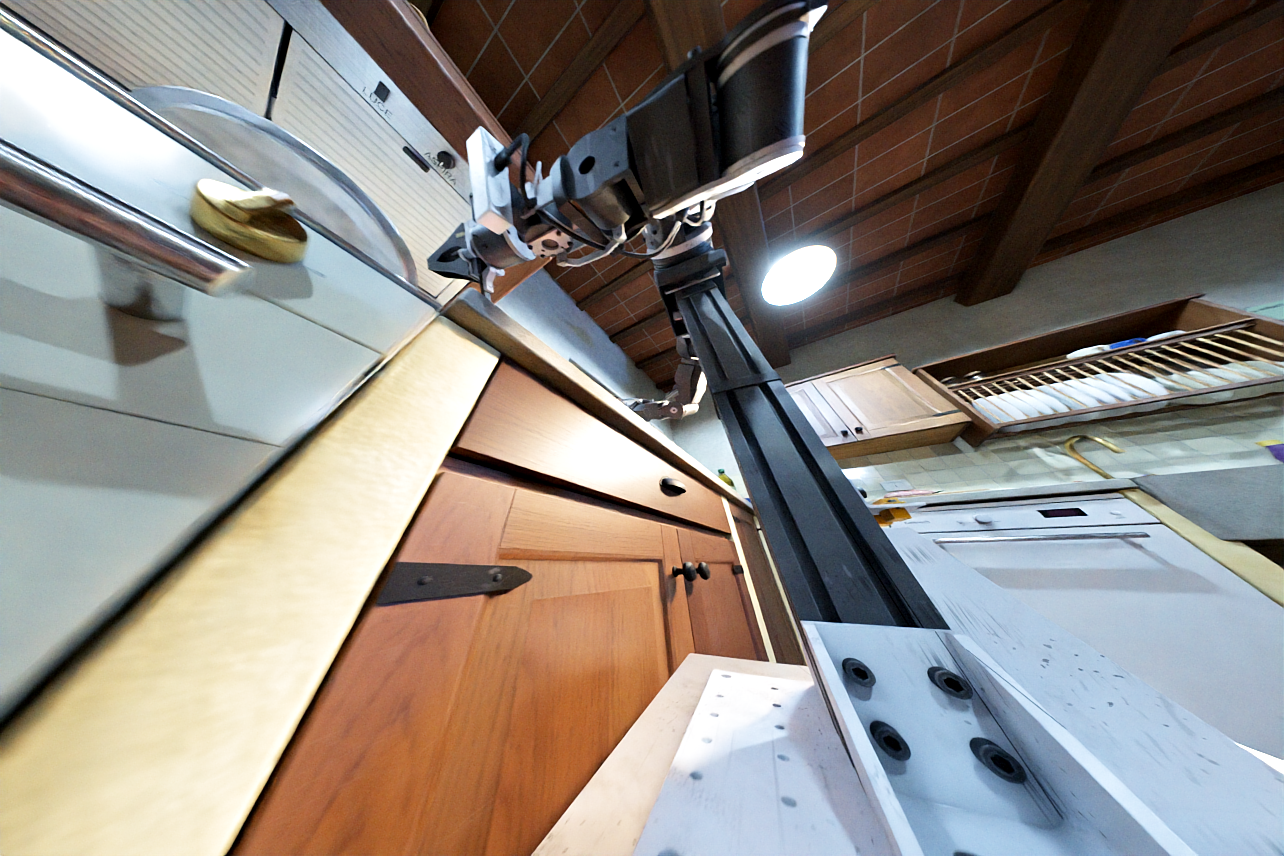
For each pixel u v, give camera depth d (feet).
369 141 1.885
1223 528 2.340
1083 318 5.077
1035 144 4.031
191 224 0.447
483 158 0.754
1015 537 2.822
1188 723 0.289
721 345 1.012
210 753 0.303
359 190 0.906
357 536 0.473
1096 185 4.746
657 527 1.406
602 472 1.195
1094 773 0.236
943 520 3.286
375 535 0.493
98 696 0.272
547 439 0.987
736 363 0.918
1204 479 2.503
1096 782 0.233
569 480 0.992
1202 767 0.273
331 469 0.481
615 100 3.880
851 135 4.070
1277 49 3.495
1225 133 4.174
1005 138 4.110
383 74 1.619
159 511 0.318
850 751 0.349
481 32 3.385
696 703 0.613
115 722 0.273
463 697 0.519
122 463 0.312
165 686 0.299
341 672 0.399
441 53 1.657
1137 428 3.999
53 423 0.290
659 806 0.320
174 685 0.303
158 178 0.438
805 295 4.889
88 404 0.310
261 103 1.732
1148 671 2.192
